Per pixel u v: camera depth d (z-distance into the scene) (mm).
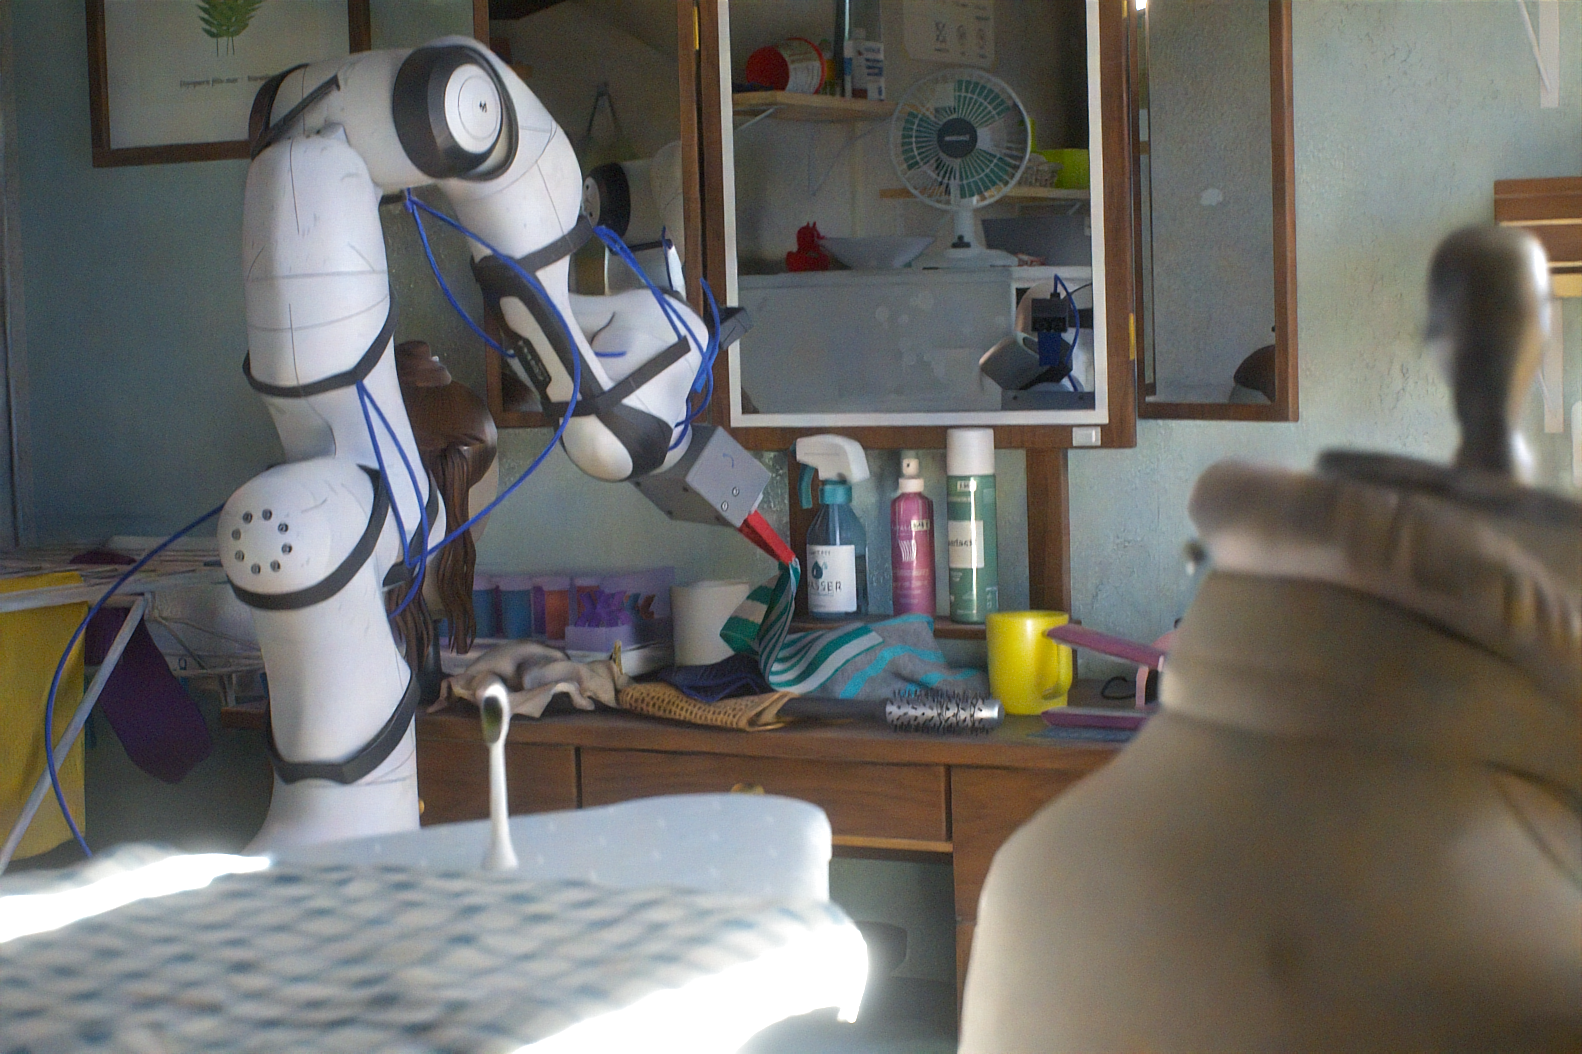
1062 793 2739
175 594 3694
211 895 1446
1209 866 900
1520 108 2963
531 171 2530
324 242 2330
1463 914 839
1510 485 921
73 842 3925
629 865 1513
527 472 2396
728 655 3218
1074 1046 936
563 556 3532
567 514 3525
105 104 3793
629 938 1317
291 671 2346
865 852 3309
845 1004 1328
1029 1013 967
